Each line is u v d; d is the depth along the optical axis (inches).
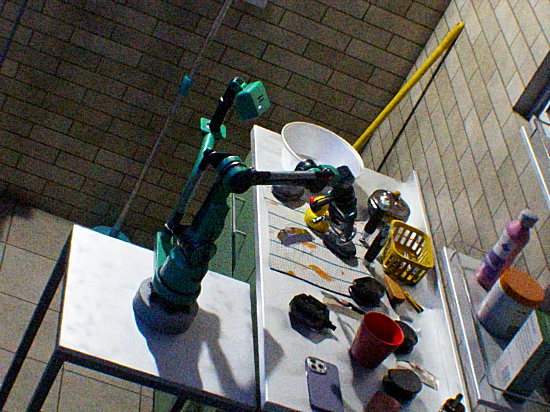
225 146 167.76
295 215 132.26
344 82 162.89
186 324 112.56
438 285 130.24
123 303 112.93
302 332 116.80
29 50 158.93
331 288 124.43
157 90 162.76
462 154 137.57
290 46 159.78
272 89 163.18
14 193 170.91
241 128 166.30
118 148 167.44
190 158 168.65
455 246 113.26
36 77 161.12
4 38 157.86
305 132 142.27
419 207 142.20
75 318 108.44
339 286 125.34
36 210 172.06
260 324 115.82
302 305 118.53
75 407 145.89
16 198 171.38
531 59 129.05
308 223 131.59
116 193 171.40
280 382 109.64
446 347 123.43
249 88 115.67
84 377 150.55
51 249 166.89
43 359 149.81
